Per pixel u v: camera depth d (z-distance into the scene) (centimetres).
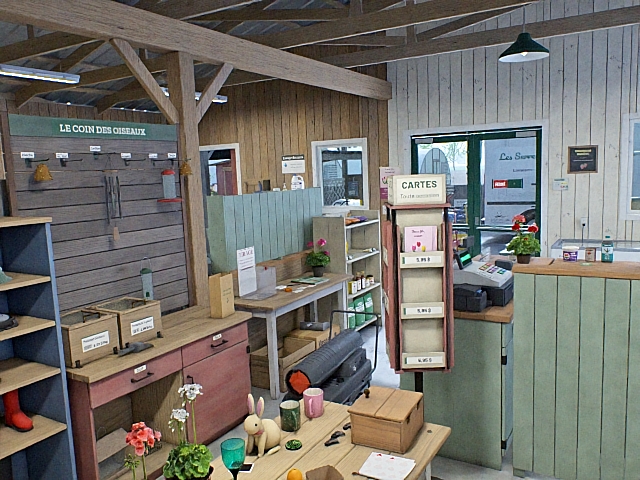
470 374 309.3
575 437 281.0
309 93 752.6
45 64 637.7
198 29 391.1
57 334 261.6
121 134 336.9
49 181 298.1
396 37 541.6
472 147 656.5
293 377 350.9
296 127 771.0
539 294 280.7
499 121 627.4
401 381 332.9
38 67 636.8
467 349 308.3
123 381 283.2
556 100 593.7
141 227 353.7
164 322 353.9
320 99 744.9
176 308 395.5
